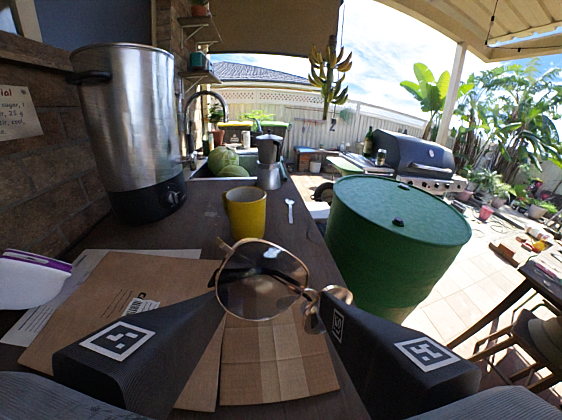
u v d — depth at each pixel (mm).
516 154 4401
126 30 421
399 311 558
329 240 698
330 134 3896
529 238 1913
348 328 66
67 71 211
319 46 1153
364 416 111
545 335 359
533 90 3125
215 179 649
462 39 1051
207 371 140
